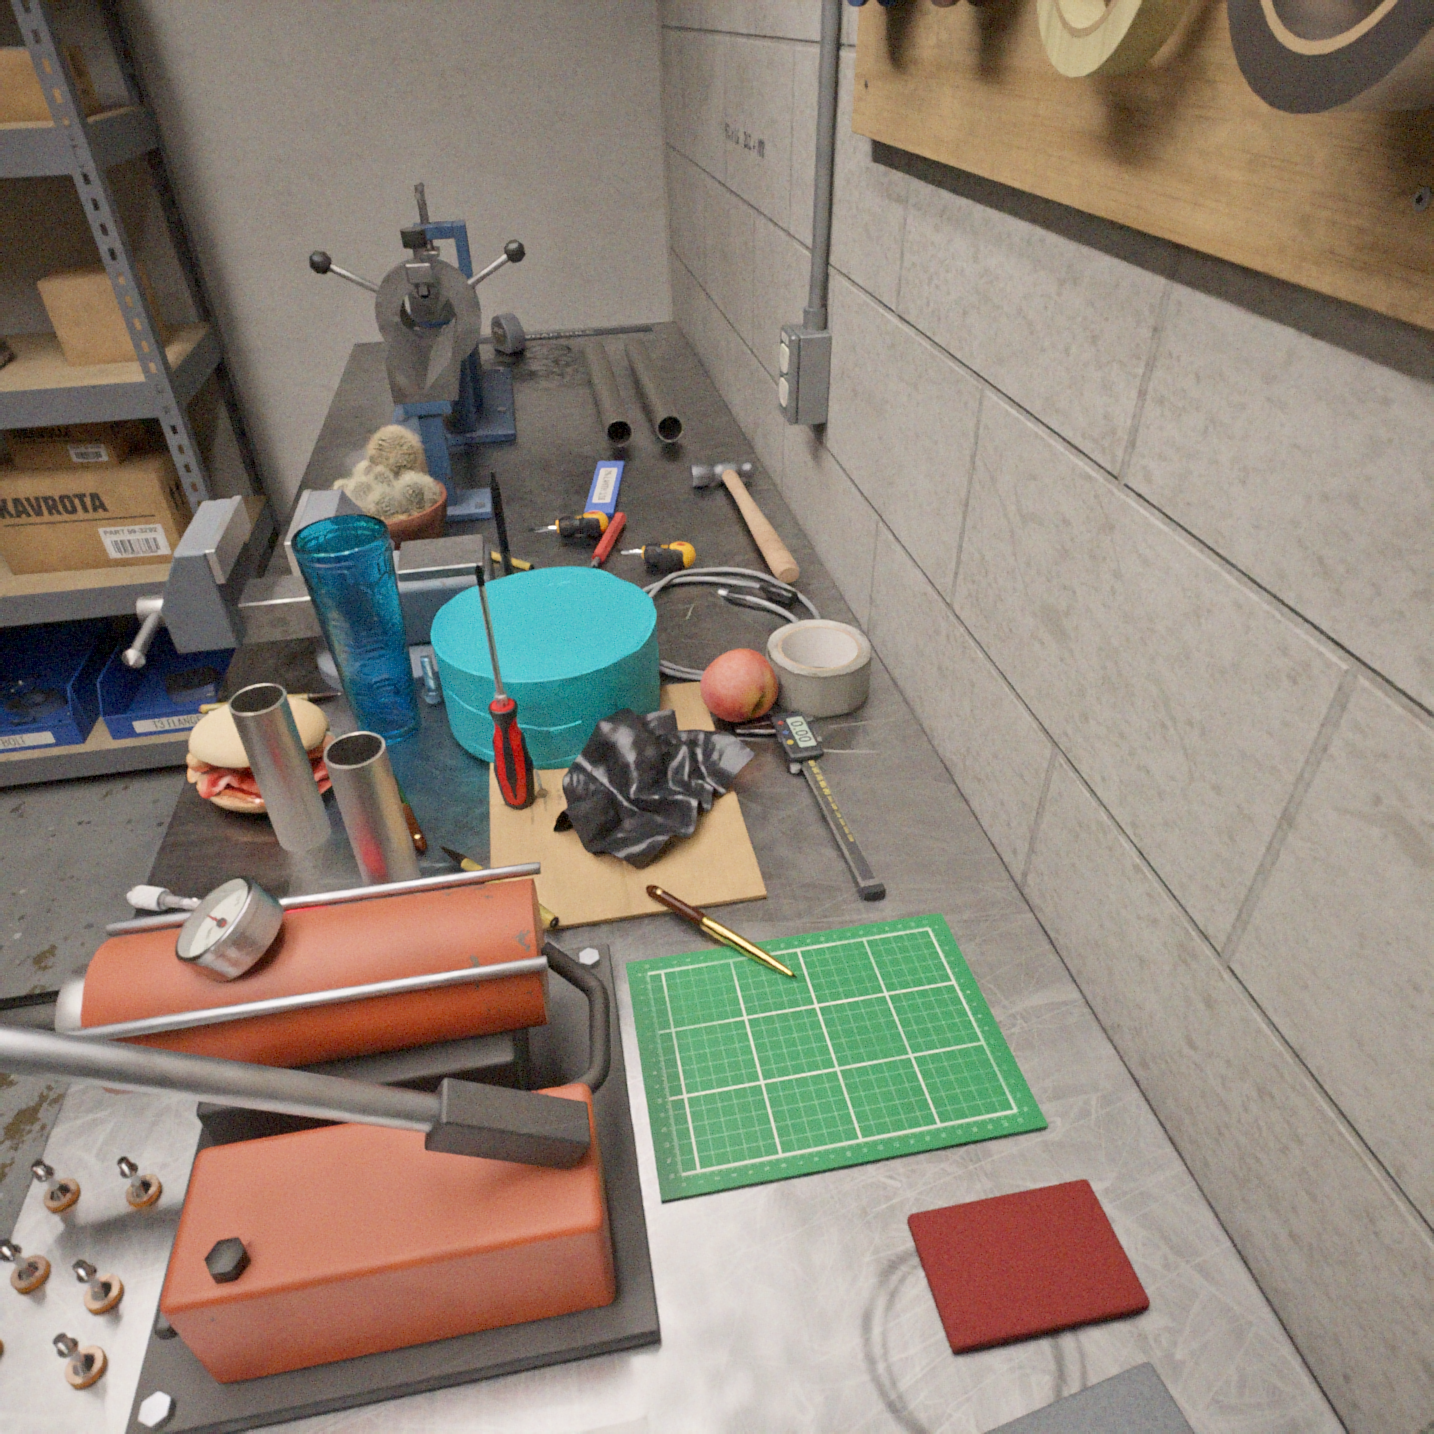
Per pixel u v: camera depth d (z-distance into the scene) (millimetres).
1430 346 378
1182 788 569
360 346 2007
